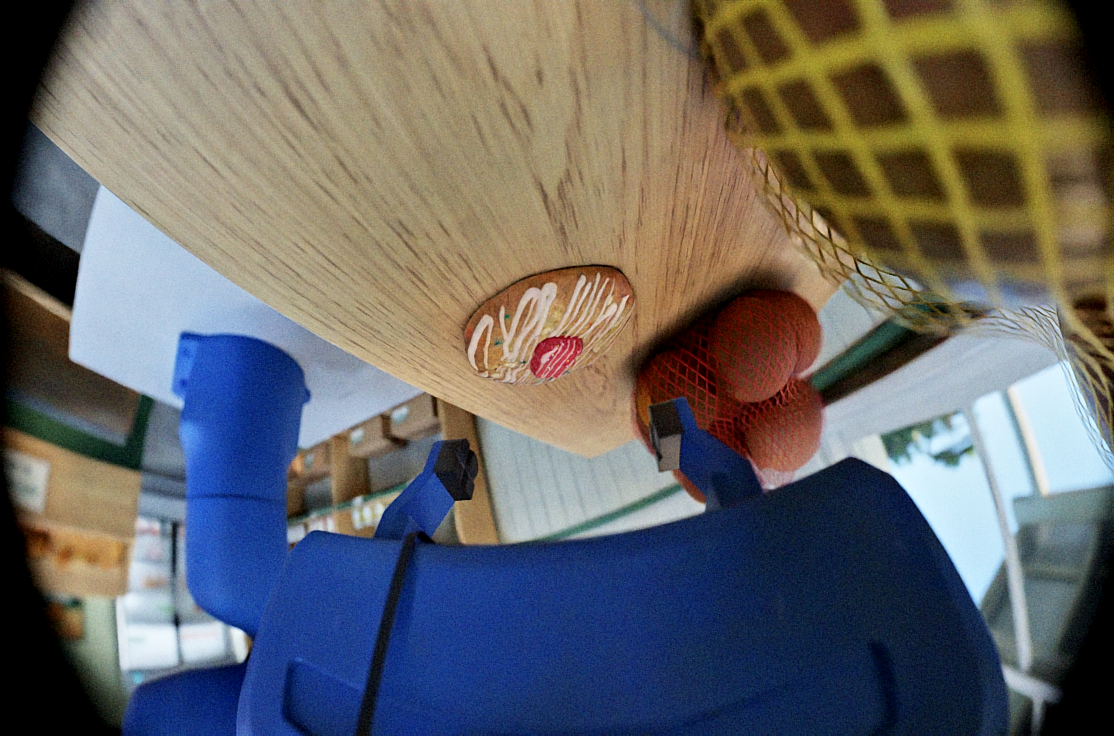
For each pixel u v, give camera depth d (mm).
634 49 64
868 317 353
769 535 51
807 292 295
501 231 102
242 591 118
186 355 158
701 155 100
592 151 88
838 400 432
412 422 1412
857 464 54
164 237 93
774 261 196
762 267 197
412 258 96
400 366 144
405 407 1454
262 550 151
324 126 51
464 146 73
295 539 1364
